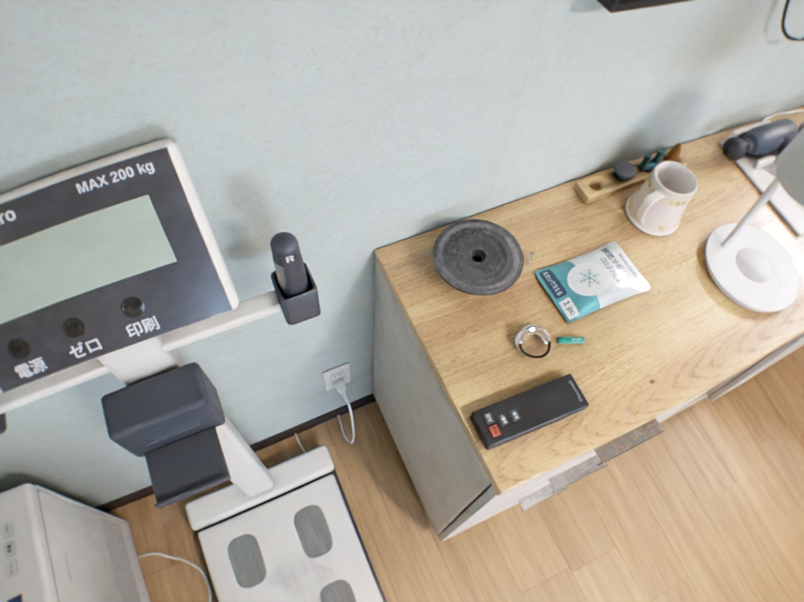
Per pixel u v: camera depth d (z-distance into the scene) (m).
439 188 0.859
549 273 0.899
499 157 0.859
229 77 0.542
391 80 0.636
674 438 1.612
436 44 0.619
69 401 0.910
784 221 1.001
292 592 1.314
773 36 0.892
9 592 0.877
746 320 0.887
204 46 0.502
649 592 1.398
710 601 1.386
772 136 1.024
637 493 1.528
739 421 1.645
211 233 0.587
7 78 0.437
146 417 0.661
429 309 0.868
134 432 0.657
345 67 0.593
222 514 1.382
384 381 1.302
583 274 0.889
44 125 0.489
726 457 1.588
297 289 0.670
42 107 0.473
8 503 0.946
